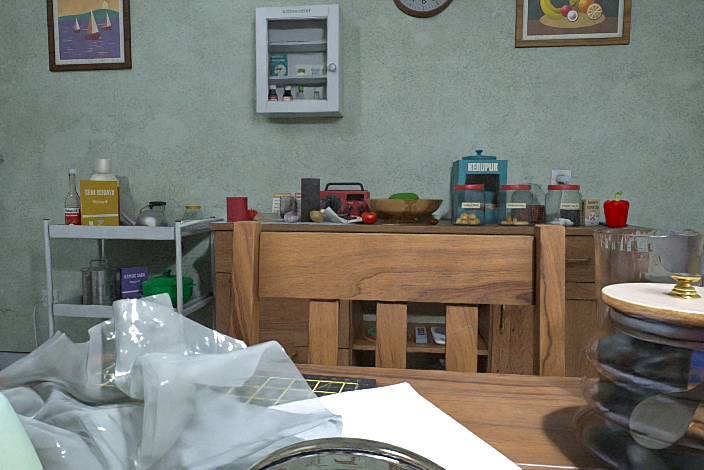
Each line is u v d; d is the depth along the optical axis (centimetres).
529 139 213.4
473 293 62.5
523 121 213.1
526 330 178.2
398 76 218.2
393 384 48.8
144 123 235.3
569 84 209.4
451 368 62.8
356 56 219.8
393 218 192.4
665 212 208.8
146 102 234.3
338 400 44.1
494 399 45.4
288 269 65.7
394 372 52.1
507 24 210.6
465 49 213.6
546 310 59.4
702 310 29.1
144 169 237.3
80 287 247.0
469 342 62.6
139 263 241.8
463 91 215.2
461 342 62.8
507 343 178.7
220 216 234.4
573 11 206.0
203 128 231.7
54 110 240.7
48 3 234.5
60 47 236.6
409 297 63.5
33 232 247.8
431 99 217.3
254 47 225.4
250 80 226.9
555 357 59.0
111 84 235.8
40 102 241.3
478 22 212.0
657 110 205.8
